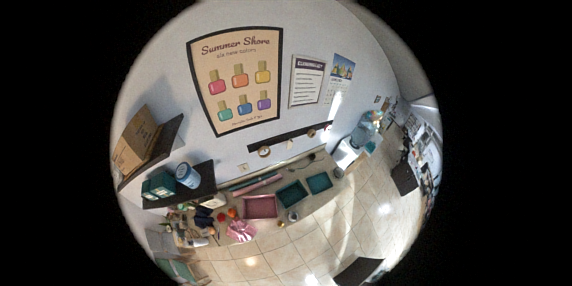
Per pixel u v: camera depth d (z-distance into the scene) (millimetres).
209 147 519
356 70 496
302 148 1015
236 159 704
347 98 725
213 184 480
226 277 560
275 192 858
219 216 668
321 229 1292
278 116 568
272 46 274
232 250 1014
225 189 898
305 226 1356
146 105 136
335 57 382
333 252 951
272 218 755
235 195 838
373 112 1089
